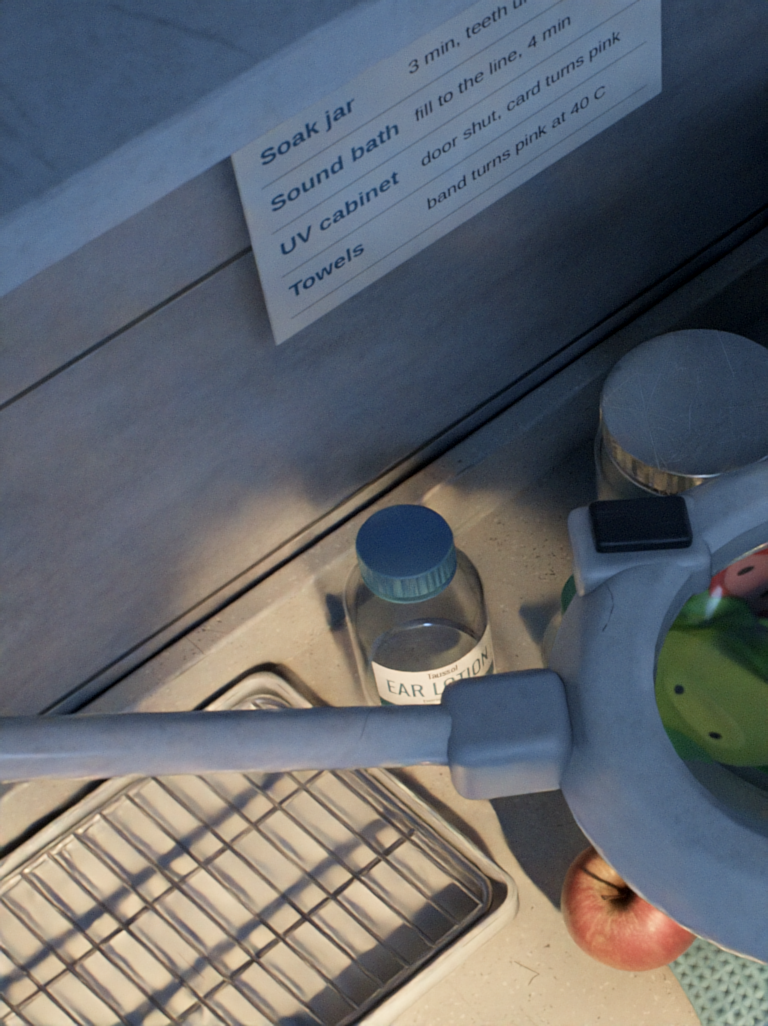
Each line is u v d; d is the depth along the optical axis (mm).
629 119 1082
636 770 624
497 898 1072
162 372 961
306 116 904
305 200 937
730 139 1157
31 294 875
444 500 1148
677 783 622
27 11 569
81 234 554
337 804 1098
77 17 568
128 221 887
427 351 1090
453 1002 1050
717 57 1100
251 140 575
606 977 1057
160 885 1075
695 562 660
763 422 1066
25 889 1073
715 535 665
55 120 550
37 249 547
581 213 1105
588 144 1071
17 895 1071
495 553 1178
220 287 952
